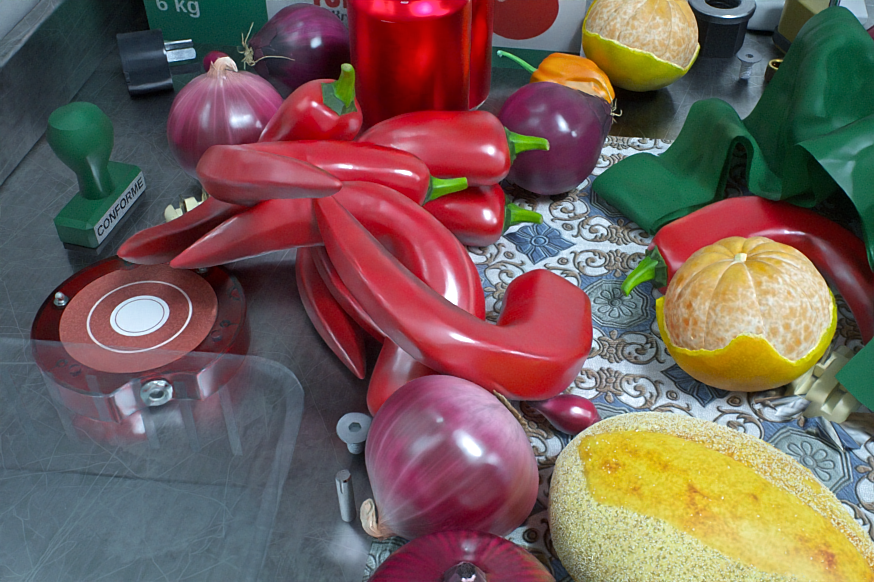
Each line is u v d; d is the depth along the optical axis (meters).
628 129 0.611
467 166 0.482
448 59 0.511
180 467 0.423
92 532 0.400
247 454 0.428
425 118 0.491
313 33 0.586
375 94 0.524
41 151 0.594
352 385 0.457
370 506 0.374
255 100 0.531
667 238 0.481
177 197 0.561
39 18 0.591
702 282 0.420
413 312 0.383
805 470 0.366
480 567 0.315
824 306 0.415
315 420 0.442
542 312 0.420
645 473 0.353
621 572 0.344
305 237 0.431
